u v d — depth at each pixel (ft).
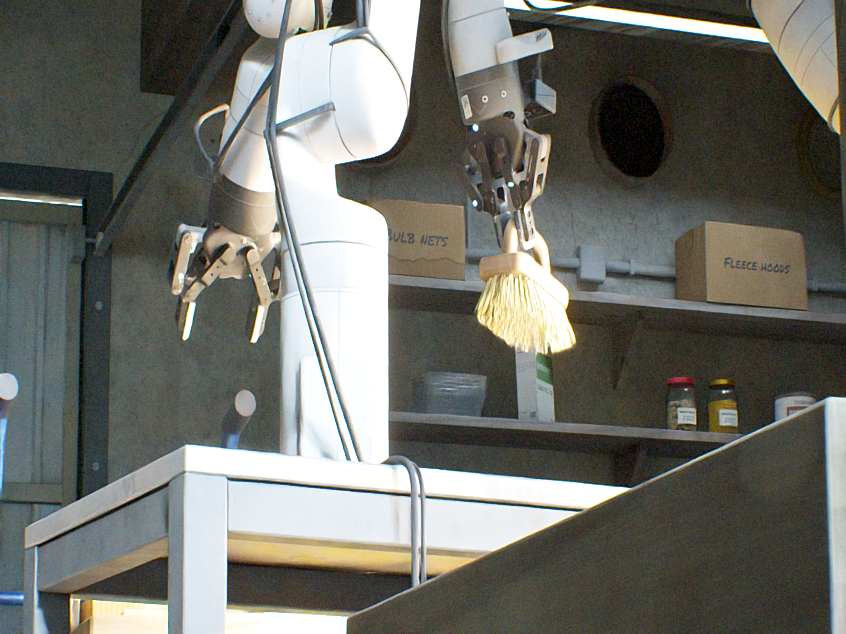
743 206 22.006
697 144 21.946
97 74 20.025
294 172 6.112
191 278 7.875
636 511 2.246
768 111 22.277
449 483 5.497
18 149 19.672
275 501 5.268
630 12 19.572
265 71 7.524
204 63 15.820
